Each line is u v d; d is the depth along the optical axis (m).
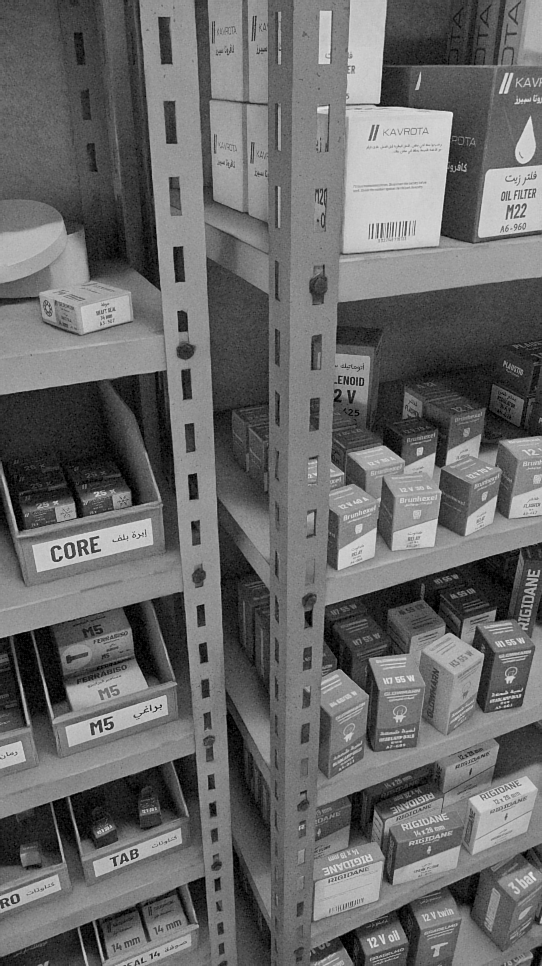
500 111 0.535
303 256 0.515
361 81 0.591
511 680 0.882
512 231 0.590
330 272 0.529
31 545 0.674
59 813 1.012
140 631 0.953
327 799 0.825
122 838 0.975
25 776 0.787
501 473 0.759
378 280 0.550
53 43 0.743
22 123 0.764
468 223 0.575
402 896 0.996
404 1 0.862
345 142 0.506
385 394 1.043
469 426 0.828
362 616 0.908
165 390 0.913
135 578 0.707
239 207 0.699
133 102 0.783
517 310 1.139
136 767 0.824
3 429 0.853
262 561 0.706
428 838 0.973
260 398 1.026
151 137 0.534
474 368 1.131
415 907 1.123
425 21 0.882
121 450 0.824
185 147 0.546
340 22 0.454
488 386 1.067
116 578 0.705
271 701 0.762
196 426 0.656
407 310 1.058
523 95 0.539
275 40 0.469
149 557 0.735
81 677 0.853
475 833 1.020
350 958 1.060
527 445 0.746
